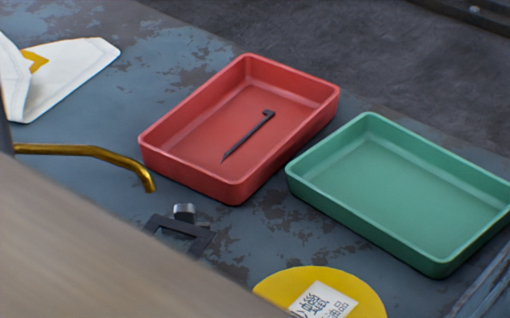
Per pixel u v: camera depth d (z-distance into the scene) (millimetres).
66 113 788
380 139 752
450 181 719
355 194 710
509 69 2333
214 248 676
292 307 591
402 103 2241
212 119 775
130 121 779
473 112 2214
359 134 753
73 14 894
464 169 711
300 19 2499
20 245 198
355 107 790
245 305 186
